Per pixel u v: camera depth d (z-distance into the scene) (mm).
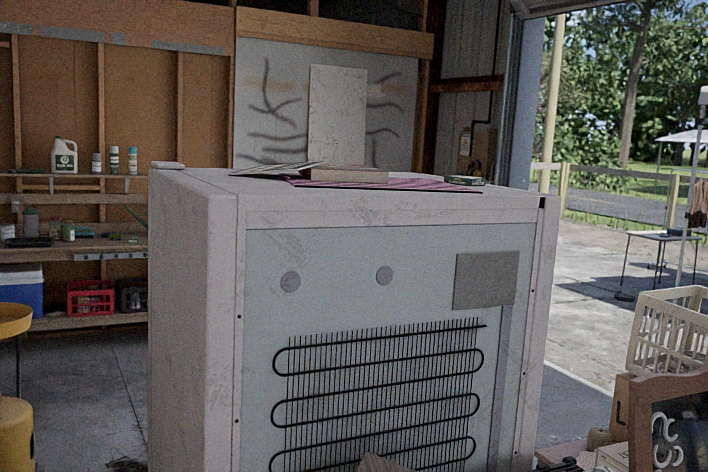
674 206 12111
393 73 6128
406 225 1321
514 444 1576
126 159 5251
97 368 4587
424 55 6218
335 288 1271
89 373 4491
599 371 5101
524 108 5253
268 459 1269
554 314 6689
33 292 4642
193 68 5367
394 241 1315
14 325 2707
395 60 6113
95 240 4881
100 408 3968
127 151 5243
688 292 2214
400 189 1402
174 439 1456
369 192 1328
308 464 1315
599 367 5191
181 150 5355
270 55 5546
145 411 3962
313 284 1246
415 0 6926
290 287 1222
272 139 5689
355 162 6065
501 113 5237
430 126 6624
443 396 1449
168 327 1486
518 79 5171
